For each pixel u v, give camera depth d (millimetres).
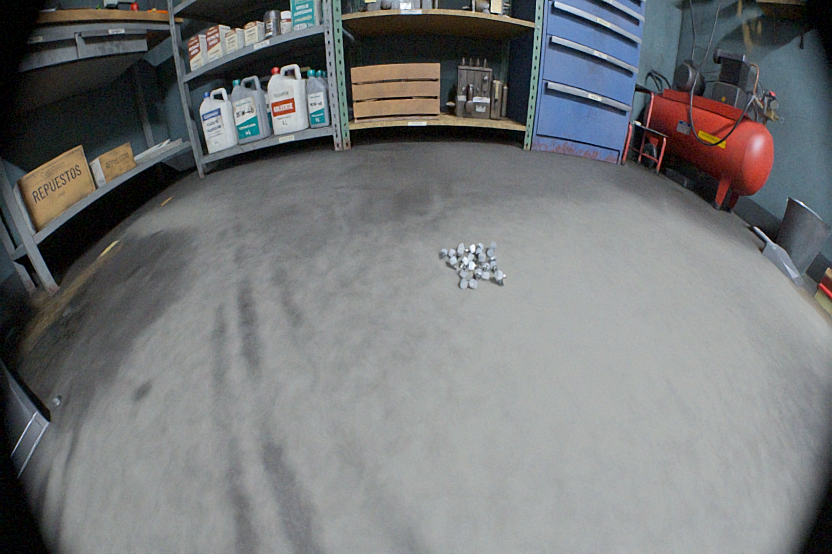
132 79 771
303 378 245
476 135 1351
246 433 191
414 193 631
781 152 463
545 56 895
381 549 137
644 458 161
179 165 1351
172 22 595
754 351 205
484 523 151
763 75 456
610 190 752
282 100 957
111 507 86
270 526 137
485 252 427
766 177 531
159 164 1121
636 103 1322
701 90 850
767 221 620
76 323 237
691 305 308
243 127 980
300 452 187
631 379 228
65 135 398
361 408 225
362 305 331
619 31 763
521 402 227
